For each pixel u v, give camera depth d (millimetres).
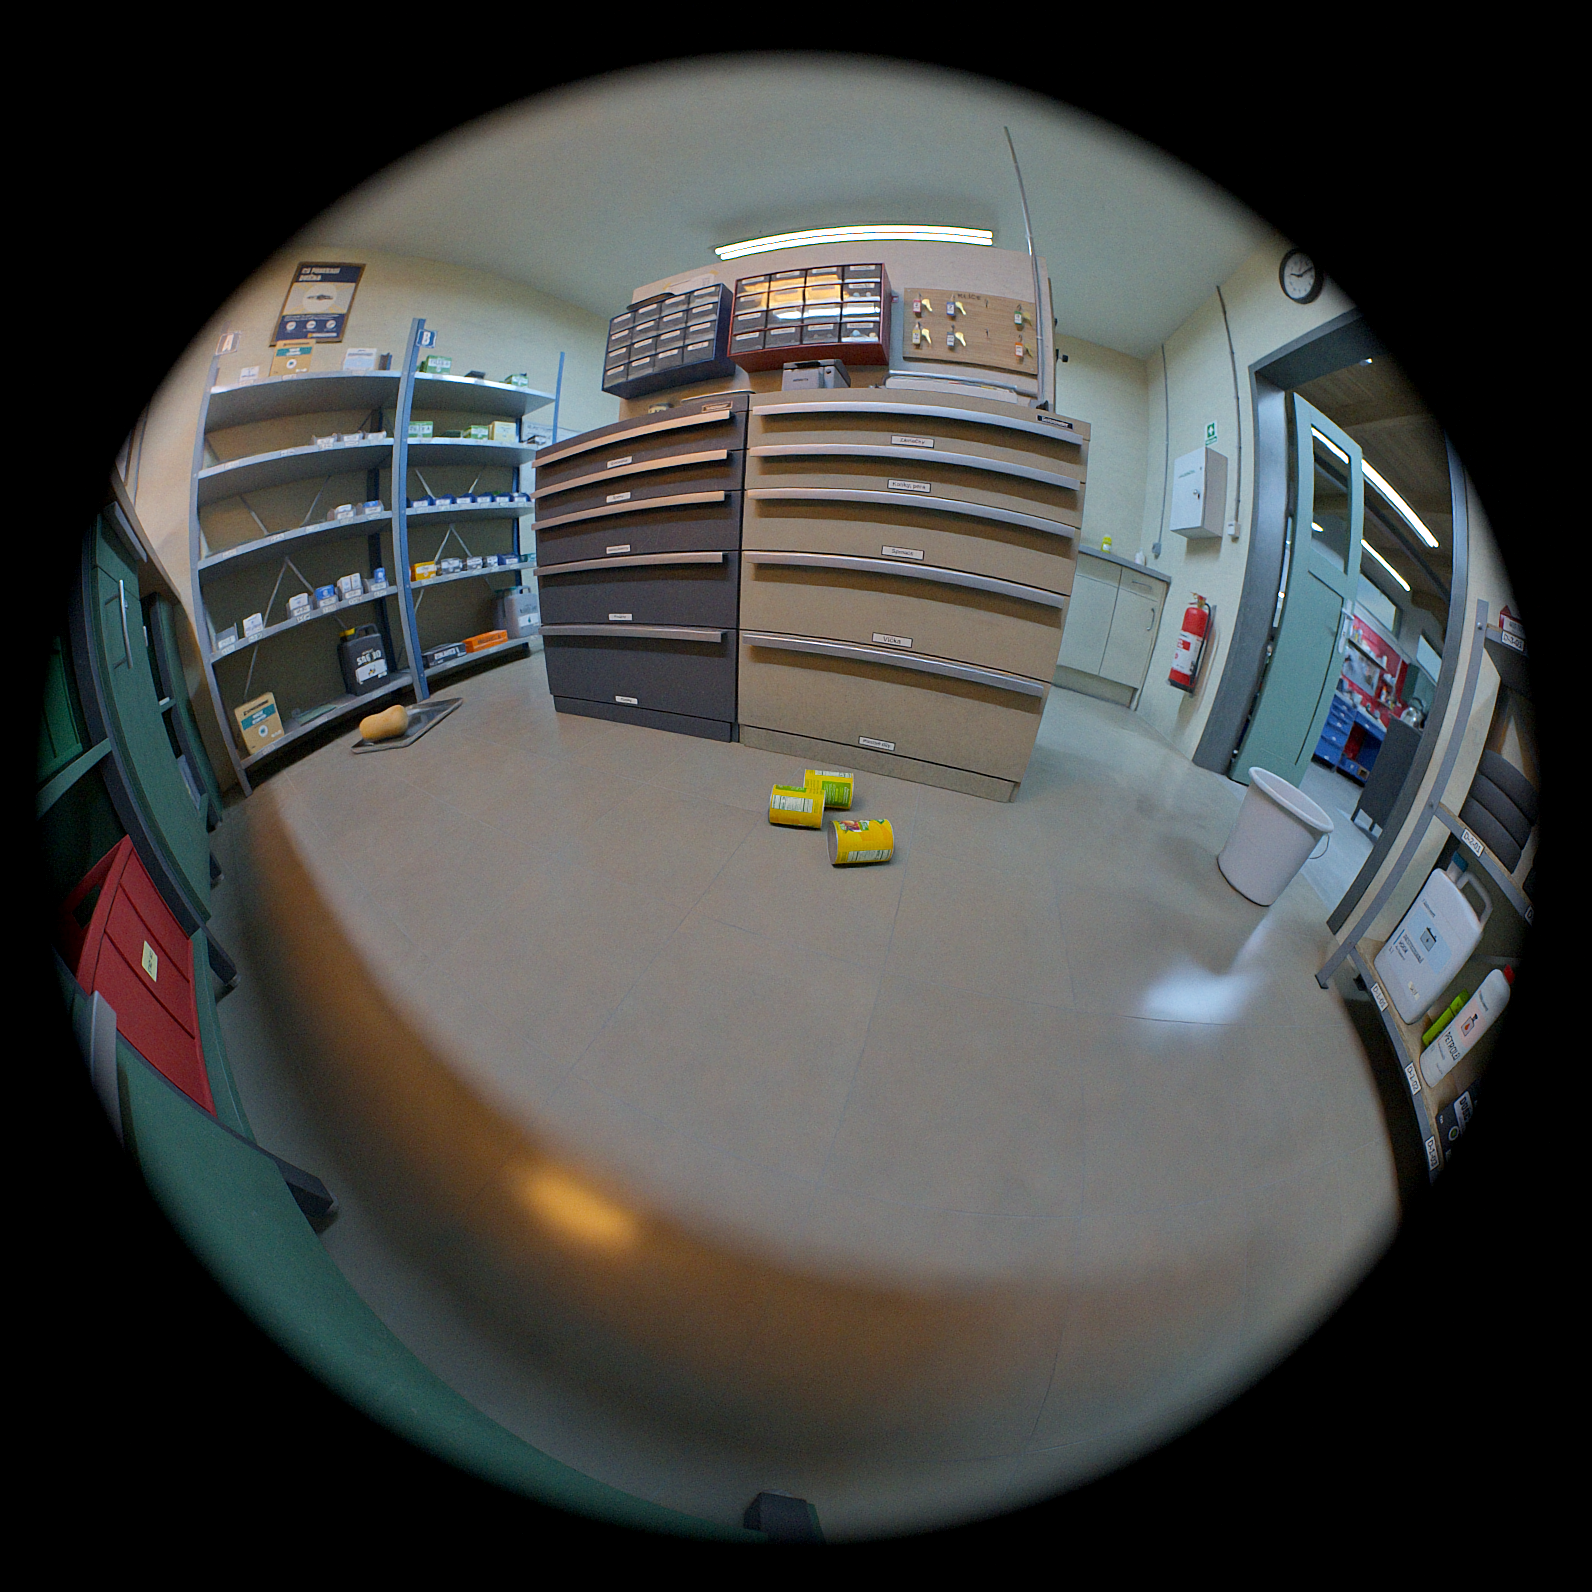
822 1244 243
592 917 589
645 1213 256
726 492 792
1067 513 600
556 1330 120
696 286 715
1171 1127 277
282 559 722
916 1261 220
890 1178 303
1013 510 642
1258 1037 333
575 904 607
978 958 561
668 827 804
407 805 788
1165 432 1257
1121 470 1719
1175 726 1608
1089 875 727
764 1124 357
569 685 1253
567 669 1224
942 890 690
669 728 1201
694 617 1000
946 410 555
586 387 1872
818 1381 111
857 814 883
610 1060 401
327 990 346
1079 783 1095
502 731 1185
